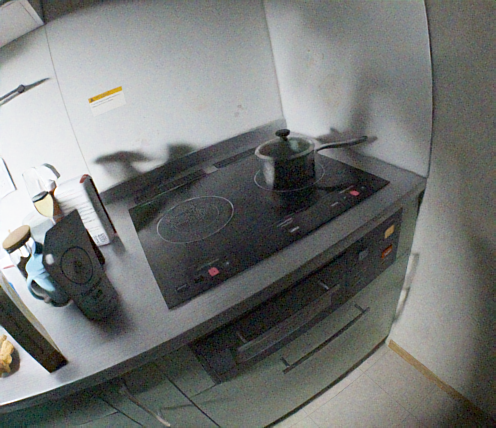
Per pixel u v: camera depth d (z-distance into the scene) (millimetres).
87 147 823
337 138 937
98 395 428
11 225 752
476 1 329
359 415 875
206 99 971
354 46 692
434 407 778
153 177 968
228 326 508
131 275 585
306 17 783
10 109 634
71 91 729
